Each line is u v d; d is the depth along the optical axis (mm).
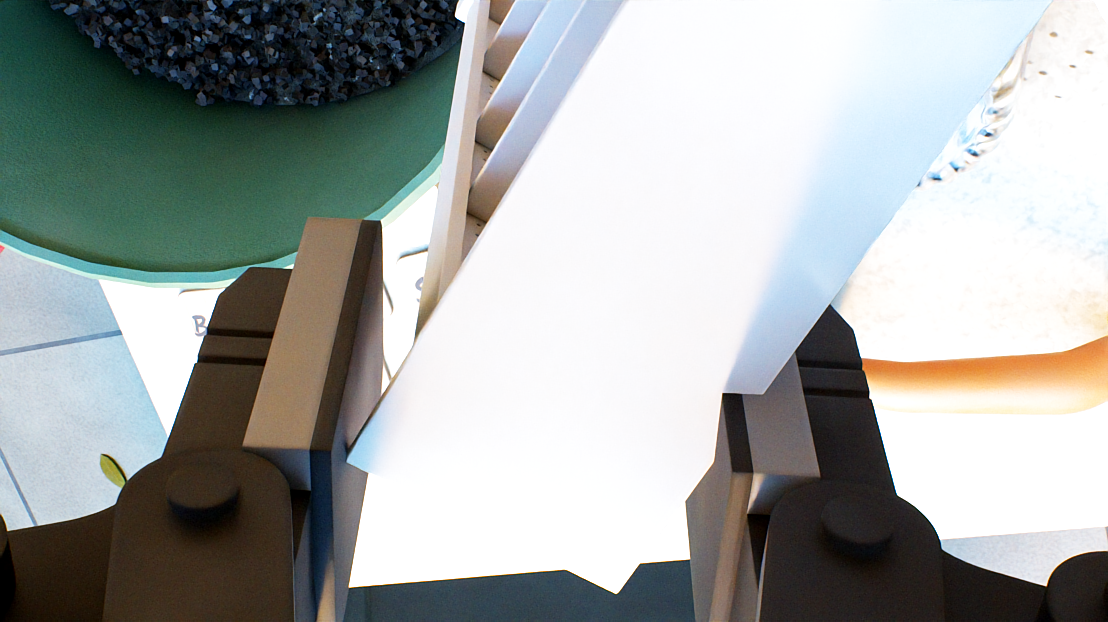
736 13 111
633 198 117
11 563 106
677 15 111
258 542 106
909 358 596
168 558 104
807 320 122
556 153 116
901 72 113
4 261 1873
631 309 121
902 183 117
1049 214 554
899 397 539
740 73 113
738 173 116
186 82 504
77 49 507
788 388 125
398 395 125
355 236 141
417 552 719
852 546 107
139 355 722
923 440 609
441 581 1450
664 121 115
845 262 119
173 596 101
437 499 129
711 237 119
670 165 116
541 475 128
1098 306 563
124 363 1882
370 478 709
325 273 136
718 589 123
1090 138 538
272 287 141
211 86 508
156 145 488
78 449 1970
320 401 121
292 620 100
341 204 431
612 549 131
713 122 115
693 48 112
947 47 112
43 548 112
